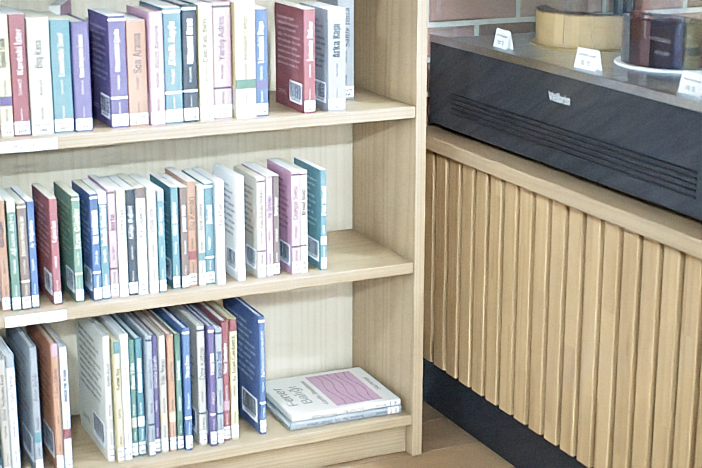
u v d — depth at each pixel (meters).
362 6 2.973
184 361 2.749
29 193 2.824
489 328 2.948
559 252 2.678
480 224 2.935
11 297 2.588
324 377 3.094
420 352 2.940
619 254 2.512
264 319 3.102
